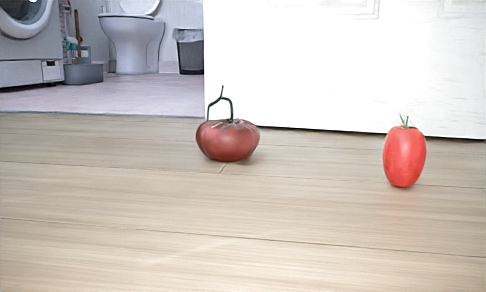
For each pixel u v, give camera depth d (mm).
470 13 733
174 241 359
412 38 765
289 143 752
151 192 484
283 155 664
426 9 747
